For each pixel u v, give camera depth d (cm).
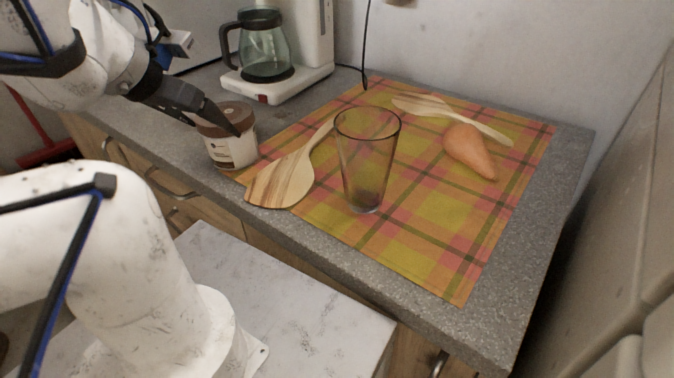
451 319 40.3
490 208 53.9
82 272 20.8
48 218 19.3
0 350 125.9
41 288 20.3
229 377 34.5
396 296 42.6
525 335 60.3
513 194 56.3
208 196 61.1
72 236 19.8
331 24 83.8
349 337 41.7
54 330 134.4
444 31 81.1
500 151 65.4
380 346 40.9
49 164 153.2
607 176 55.1
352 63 101.9
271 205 54.3
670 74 45.2
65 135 160.5
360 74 93.1
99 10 35.3
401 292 43.0
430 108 76.4
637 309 23.3
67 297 24.8
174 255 27.1
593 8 63.0
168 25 84.8
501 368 36.4
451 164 62.4
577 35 66.5
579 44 67.0
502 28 73.5
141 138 70.1
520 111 77.1
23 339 131.8
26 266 19.1
